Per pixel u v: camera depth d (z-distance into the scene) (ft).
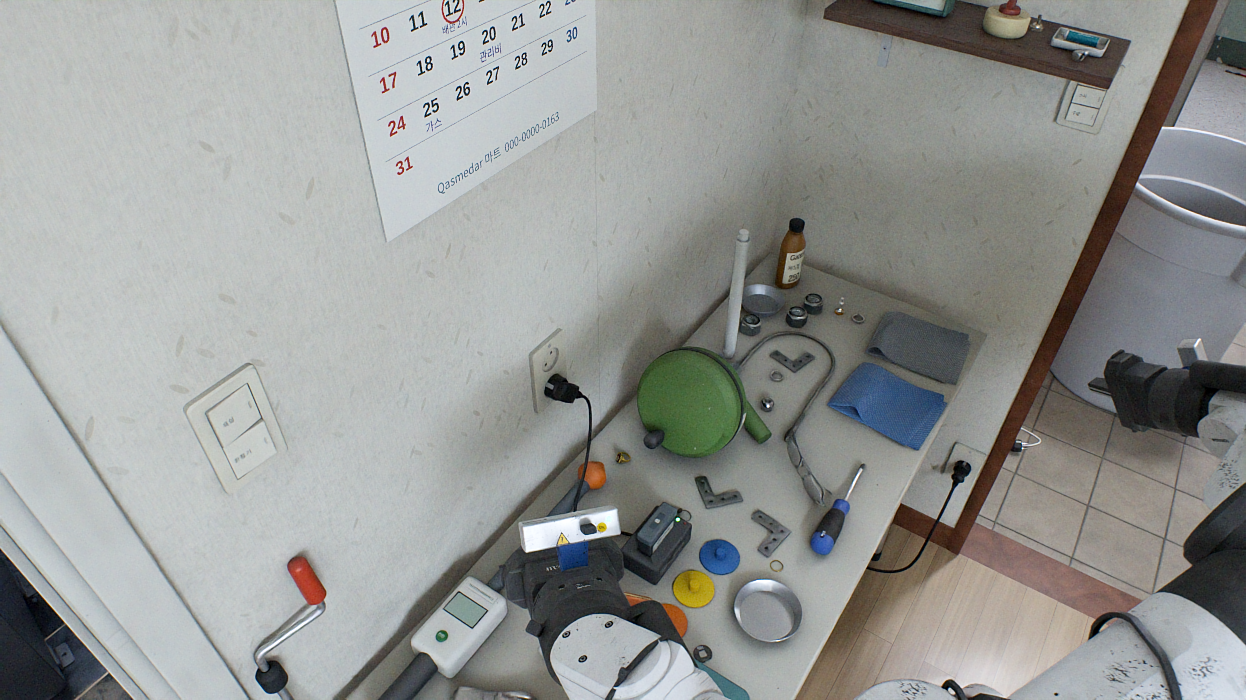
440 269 2.980
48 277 1.809
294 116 2.203
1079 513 7.009
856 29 4.796
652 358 4.978
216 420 2.331
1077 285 4.853
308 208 2.367
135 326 2.042
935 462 6.320
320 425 2.763
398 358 2.975
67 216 1.793
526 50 2.884
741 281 4.602
